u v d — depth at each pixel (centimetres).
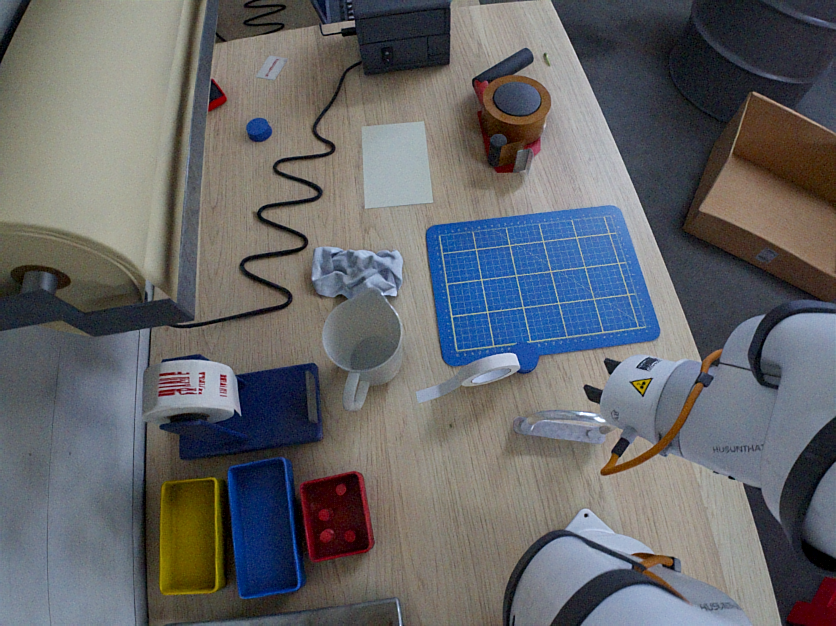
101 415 51.2
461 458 57.6
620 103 198.2
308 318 65.0
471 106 79.6
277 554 53.3
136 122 35.8
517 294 65.8
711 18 170.1
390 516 55.1
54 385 44.4
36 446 40.3
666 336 63.3
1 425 36.5
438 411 59.9
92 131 31.7
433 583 52.2
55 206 28.0
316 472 57.2
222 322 64.9
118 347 56.8
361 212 71.6
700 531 53.7
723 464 31.2
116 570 47.7
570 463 57.2
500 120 71.6
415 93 80.9
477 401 60.3
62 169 29.1
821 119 196.2
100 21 35.1
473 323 64.2
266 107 80.4
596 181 73.3
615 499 55.4
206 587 51.5
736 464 30.3
